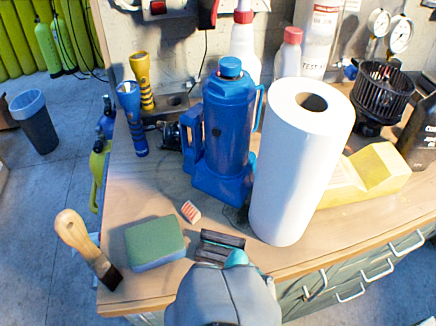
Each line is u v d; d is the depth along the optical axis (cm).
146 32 55.6
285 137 26.0
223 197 45.5
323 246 39.5
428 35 69.1
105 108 101.1
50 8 254.1
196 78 64.6
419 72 77.3
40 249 130.7
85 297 114.1
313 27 51.5
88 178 168.8
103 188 61.1
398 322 98.6
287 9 58.0
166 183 49.5
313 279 54.7
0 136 205.3
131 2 50.2
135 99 44.5
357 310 106.2
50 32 267.3
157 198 47.1
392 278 114.6
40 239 135.2
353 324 101.9
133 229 39.0
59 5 249.6
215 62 64.6
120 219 43.9
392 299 107.0
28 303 108.6
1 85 281.7
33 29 258.9
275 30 61.4
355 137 57.9
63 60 268.6
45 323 103.1
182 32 57.5
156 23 54.7
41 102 165.3
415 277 112.7
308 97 29.3
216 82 34.5
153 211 45.1
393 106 47.4
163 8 48.8
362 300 109.2
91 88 254.2
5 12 232.8
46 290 114.6
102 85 257.1
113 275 33.5
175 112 58.3
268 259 38.5
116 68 59.7
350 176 42.2
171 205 46.0
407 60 75.3
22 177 169.5
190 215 43.1
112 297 34.5
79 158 182.4
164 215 44.5
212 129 37.7
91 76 268.7
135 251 36.5
